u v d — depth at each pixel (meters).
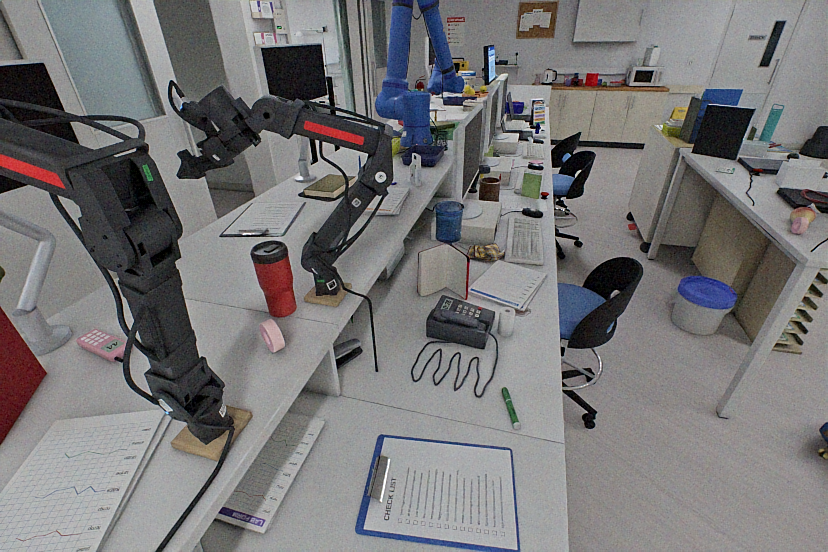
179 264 1.194
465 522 0.779
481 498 0.819
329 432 0.969
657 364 2.243
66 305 2.250
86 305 1.017
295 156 4.369
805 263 1.457
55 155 0.423
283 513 0.805
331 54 7.255
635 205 3.680
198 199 3.024
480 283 1.510
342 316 0.957
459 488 0.838
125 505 0.574
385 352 1.210
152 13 2.469
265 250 0.891
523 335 1.265
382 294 1.480
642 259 3.272
